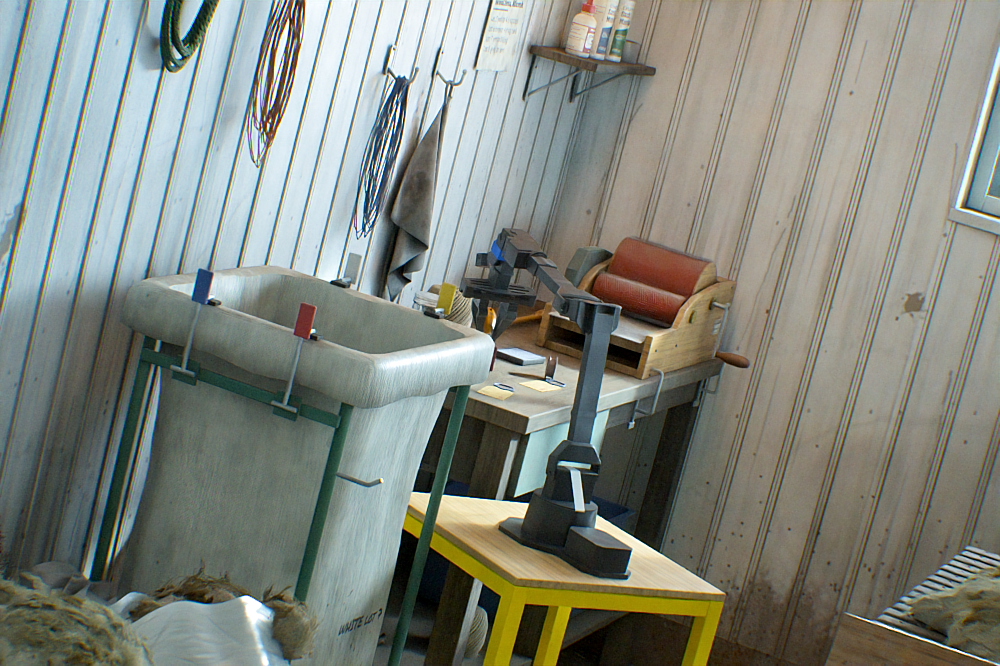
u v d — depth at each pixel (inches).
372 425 173.19
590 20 239.83
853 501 250.91
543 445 209.73
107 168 173.88
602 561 188.46
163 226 183.83
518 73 239.27
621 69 244.15
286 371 169.11
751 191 252.36
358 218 215.77
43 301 171.11
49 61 163.19
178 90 180.26
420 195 221.27
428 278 234.22
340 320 190.02
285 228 203.20
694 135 254.00
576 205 258.67
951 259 246.05
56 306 173.31
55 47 163.35
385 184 213.99
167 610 150.54
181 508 174.85
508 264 205.14
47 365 174.51
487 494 204.89
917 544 248.94
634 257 243.83
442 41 220.83
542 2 240.10
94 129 171.04
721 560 255.91
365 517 177.34
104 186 174.19
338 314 190.11
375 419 173.28
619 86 256.31
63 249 171.94
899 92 246.70
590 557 188.74
